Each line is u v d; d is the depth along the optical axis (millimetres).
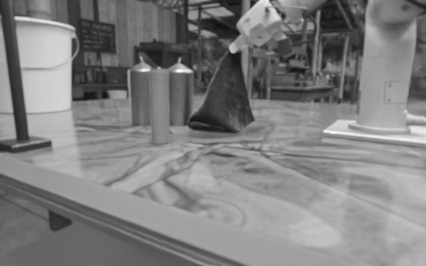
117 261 1022
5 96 830
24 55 813
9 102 835
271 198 293
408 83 596
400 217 259
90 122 725
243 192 307
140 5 5267
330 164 415
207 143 527
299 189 319
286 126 732
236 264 256
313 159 439
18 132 456
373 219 254
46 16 1430
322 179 352
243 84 675
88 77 4304
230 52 654
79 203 364
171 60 5309
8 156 418
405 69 582
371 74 605
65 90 930
